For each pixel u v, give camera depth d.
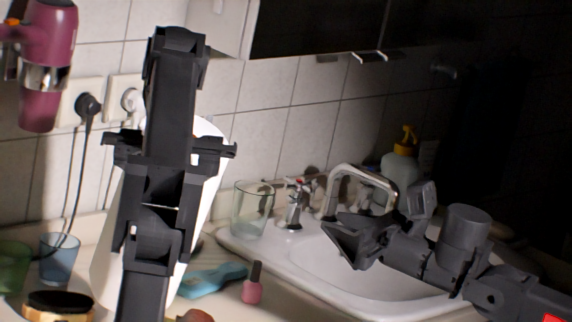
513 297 1.941
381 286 2.903
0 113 2.296
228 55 2.640
